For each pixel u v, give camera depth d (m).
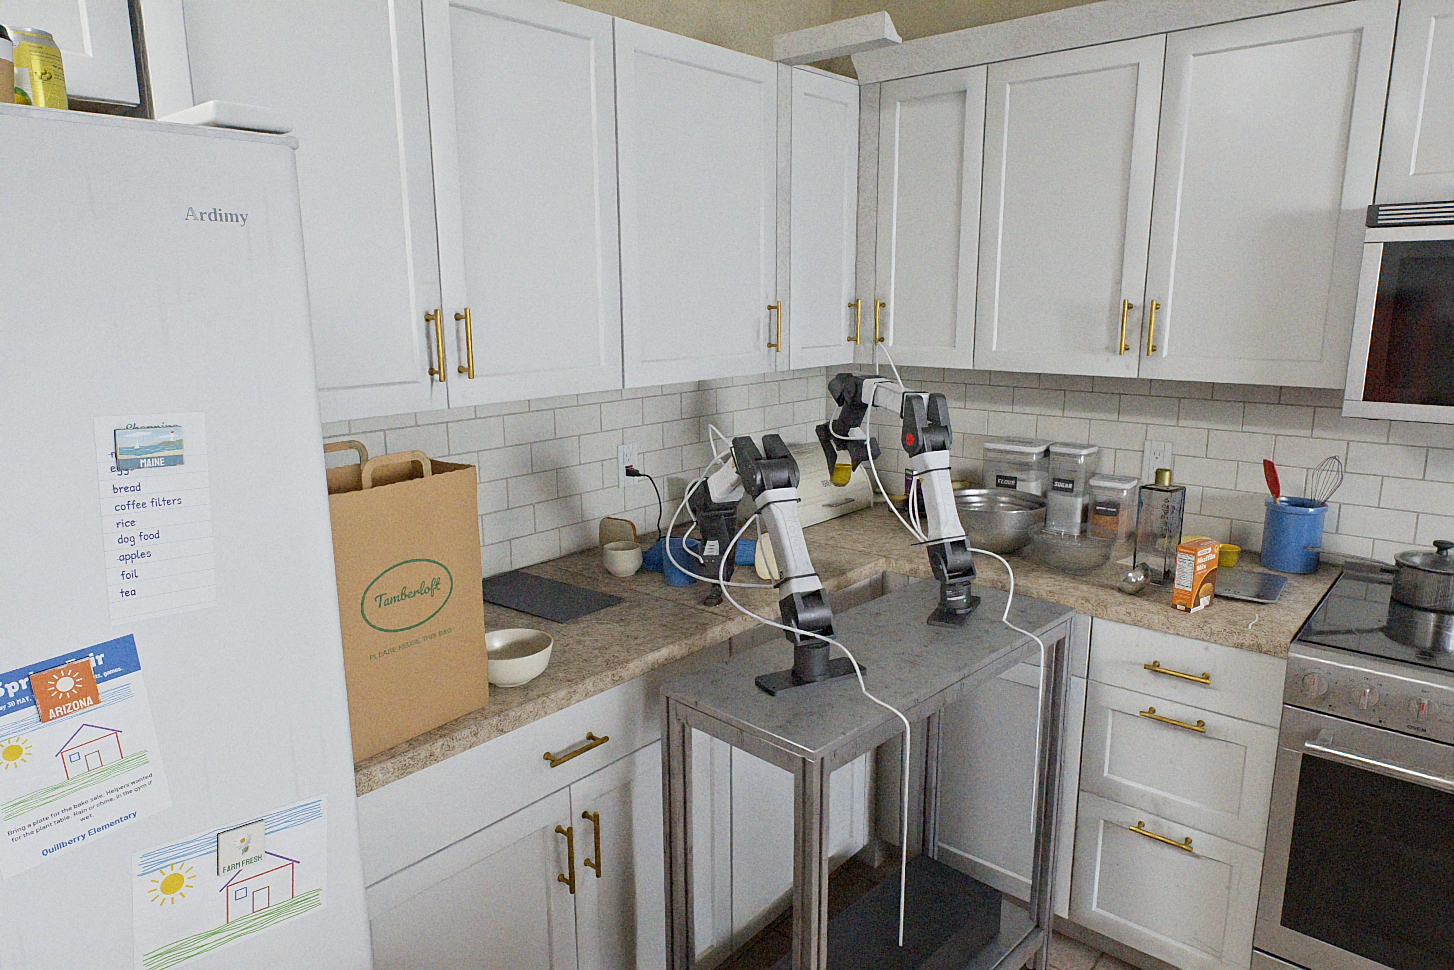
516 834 1.574
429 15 1.590
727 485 1.851
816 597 1.643
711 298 2.228
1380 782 1.708
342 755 1.140
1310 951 1.832
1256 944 1.897
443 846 1.464
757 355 2.374
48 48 1.050
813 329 2.556
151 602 0.956
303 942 1.133
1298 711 1.778
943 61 2.375
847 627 1.901
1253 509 2.369
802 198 2.431
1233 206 2.020
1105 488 2.495
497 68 1.711
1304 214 1.938
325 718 1.117
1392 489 2.169
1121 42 2.108
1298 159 1.930
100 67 1.249
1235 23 1.958
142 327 0.918
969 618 1.948
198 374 0.962
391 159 1.581
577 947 1.722
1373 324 1.815
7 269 0.832
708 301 2.221
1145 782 2.039
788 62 2.293
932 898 2.076
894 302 2.603
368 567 1.323
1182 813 1.989
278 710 1.072
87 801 0.935
